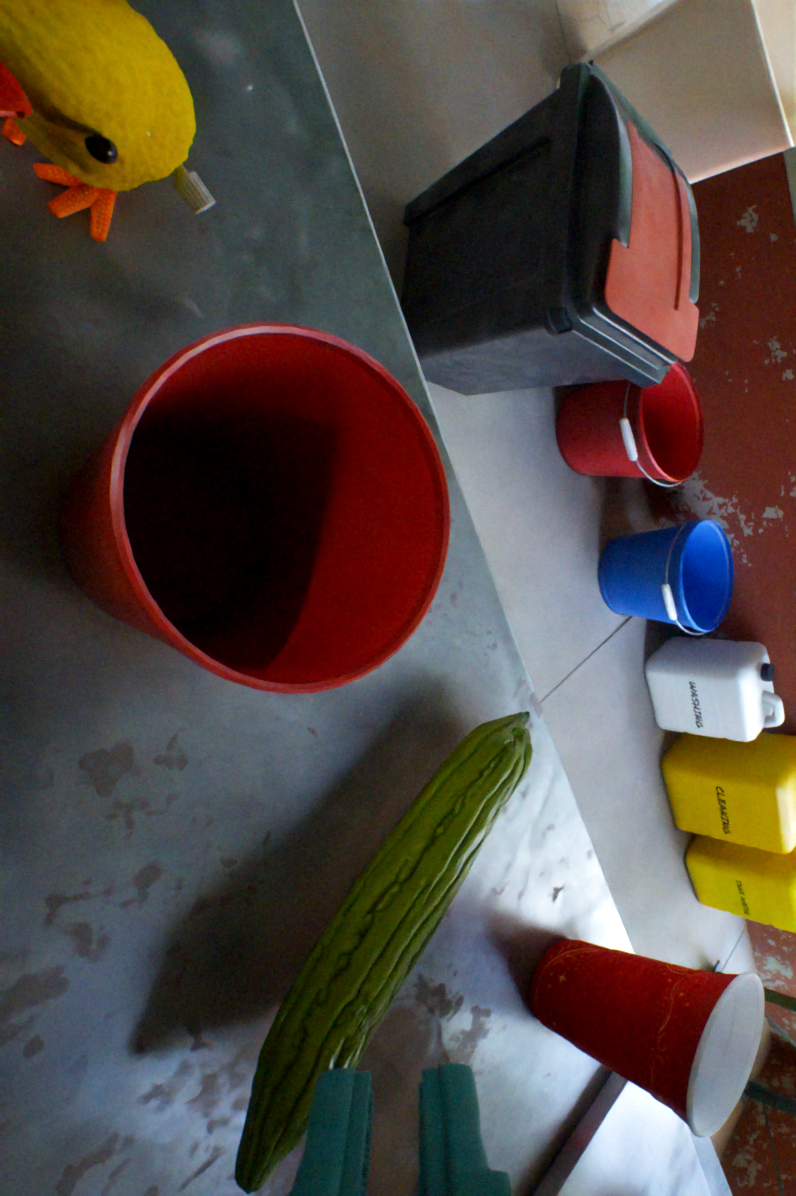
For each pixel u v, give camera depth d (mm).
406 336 251
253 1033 213
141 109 129
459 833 249
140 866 183
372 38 1010
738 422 1540
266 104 195
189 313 184
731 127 1317
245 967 211
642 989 303
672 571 1489
